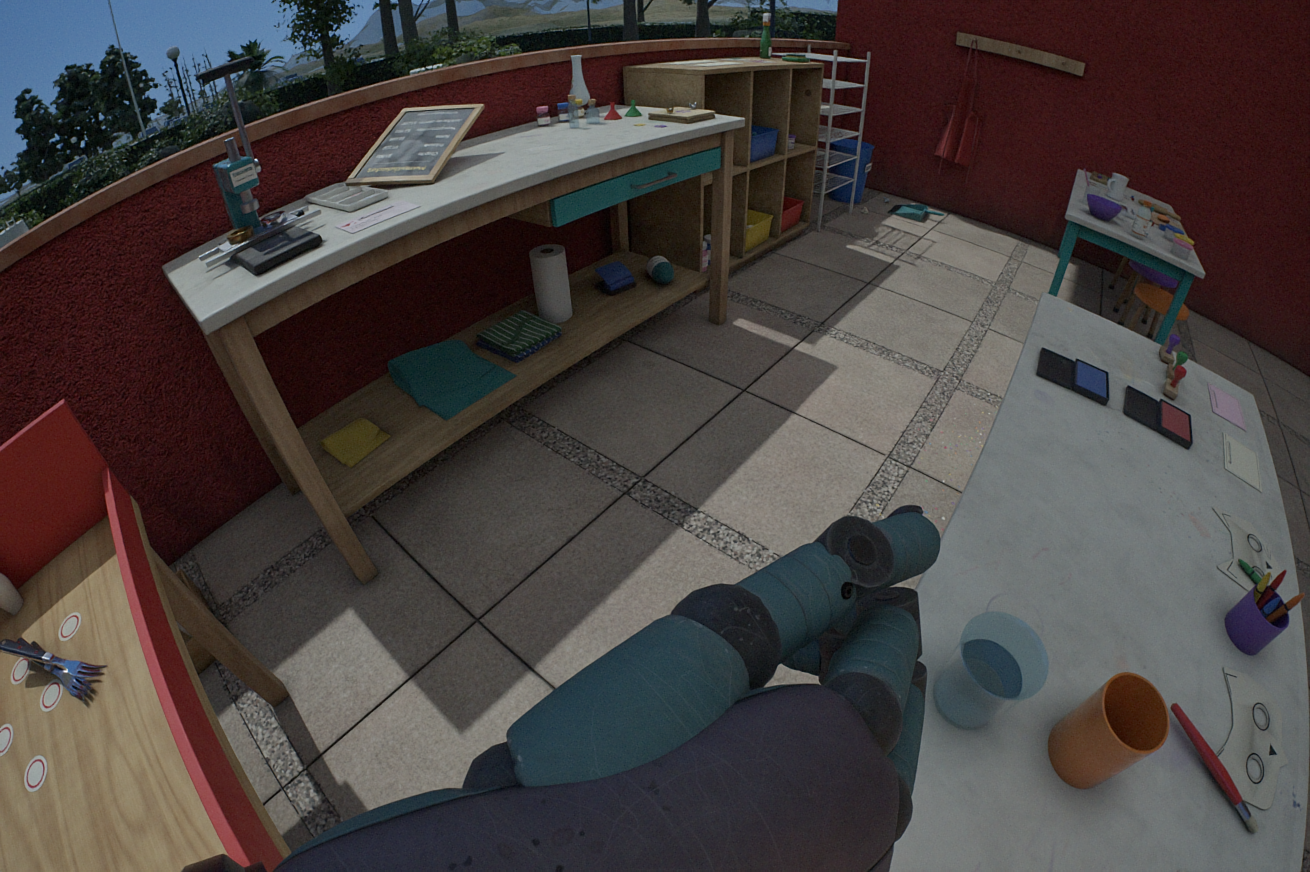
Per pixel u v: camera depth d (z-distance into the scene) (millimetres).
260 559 1322
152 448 1152
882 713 84
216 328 740
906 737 104
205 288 814
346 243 873
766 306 2186
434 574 1293
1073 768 388
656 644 89
